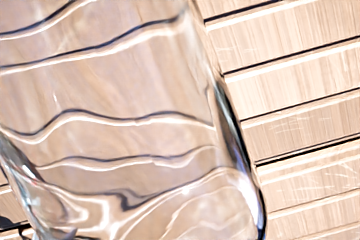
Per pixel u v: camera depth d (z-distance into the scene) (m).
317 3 0.238
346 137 0.290
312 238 0.337
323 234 0.336
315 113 0.276
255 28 0.244
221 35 0.244
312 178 0.304
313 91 0.267
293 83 0.263
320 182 0.306
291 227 0.327
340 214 0.324
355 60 0.258
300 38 0.248
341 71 0.261
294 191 0.309
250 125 0.278
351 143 0.298
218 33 0.244
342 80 0.265
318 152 0.300
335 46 0.255
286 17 0.241
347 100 0.272
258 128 0.279
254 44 0.249
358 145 0.296
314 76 0.262
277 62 0.258
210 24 0.243
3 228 0.312
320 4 0.239
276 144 0.286
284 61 0.258
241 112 0.272
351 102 0.273
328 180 0.306
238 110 0.271
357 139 0.298
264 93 0.266
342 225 0.331
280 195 0.310
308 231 0.331
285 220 0.323
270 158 0.295
